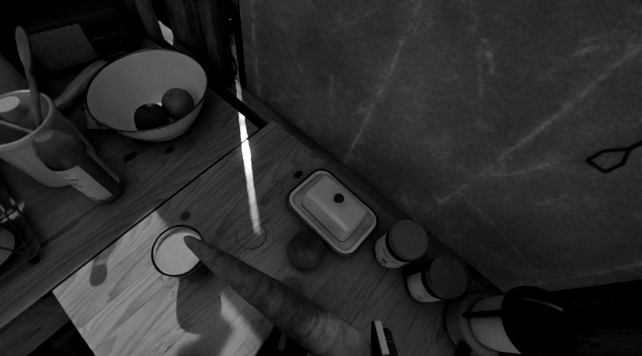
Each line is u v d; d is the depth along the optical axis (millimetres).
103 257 492
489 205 485
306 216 576
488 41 325
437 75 400
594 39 258
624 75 258
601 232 373
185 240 176
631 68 252
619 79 263
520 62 316
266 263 531
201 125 674
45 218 511
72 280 465
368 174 682
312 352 188
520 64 317
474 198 499
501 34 311
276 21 555
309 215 591
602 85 275
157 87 688
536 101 330
